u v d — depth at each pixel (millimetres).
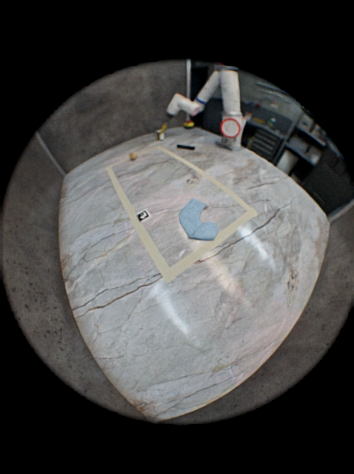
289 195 452
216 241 344
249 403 86
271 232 357
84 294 275
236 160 562
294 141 951
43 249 248
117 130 618
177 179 469
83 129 449
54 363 81
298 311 237
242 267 309
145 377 184
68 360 121
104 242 347
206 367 199
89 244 345
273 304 258
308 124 581
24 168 177
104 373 175
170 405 139
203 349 222
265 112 1171
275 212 397
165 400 149
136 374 187
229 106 341
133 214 391
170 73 353
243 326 242
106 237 355
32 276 165
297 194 463
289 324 225
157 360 210
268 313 249
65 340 158
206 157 562
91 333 227
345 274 144
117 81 275
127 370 190
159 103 583
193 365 203
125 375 182
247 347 215
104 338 226
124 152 634
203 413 107
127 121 599
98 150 655
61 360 104
